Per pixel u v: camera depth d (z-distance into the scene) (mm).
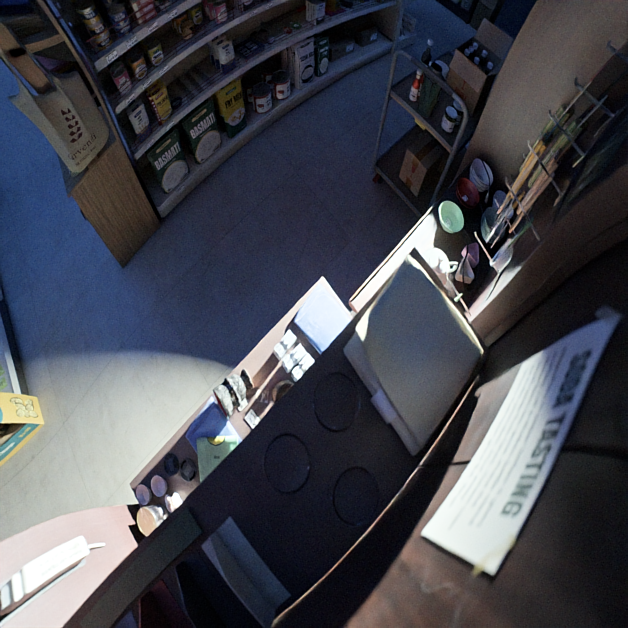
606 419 144
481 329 550
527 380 285
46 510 1542
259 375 982
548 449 172
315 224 2156
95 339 1908
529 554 132
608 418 144
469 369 465
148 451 1718
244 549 420
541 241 339
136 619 371
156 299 1996
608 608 99
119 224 1808
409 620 179
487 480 236
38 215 2247
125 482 1647
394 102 2546
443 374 452
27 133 2586
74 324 1935
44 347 1873
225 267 2062
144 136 1651
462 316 529
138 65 1289
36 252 2126
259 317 1969
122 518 728
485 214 1171
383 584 263
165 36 1512
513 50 843
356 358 478
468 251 1200
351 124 2437
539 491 155
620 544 107
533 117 906
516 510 164
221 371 1872
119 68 1266
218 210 2187
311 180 2261
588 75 737
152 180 2111
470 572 165
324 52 2244
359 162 2319
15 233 2189
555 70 781
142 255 2090
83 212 1481
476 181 1228
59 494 1575
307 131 2404
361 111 2489
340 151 2346
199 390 1837
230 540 424
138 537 748
